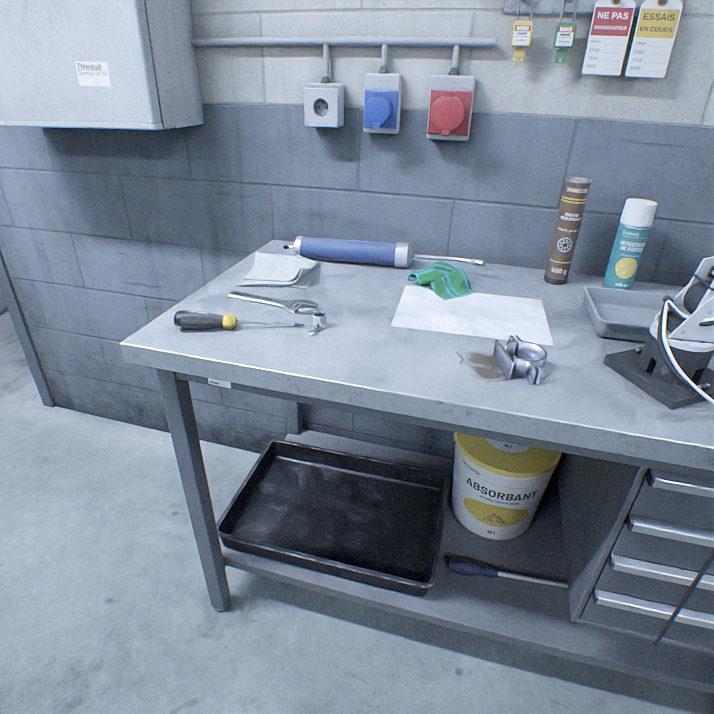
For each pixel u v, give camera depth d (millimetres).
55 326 1811
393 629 1249
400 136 1150
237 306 972
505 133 1084
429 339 866
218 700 1089
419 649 1204
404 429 1579
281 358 798
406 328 902
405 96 1104
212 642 1207
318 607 1299
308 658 1180
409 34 1041
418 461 1553
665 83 954
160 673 1136
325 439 1638
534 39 982
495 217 1180
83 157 1419
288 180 1280
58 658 1154
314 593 1335
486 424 702
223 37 1149
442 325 914
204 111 1251
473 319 939
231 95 1212
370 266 1191
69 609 1267
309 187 1274
